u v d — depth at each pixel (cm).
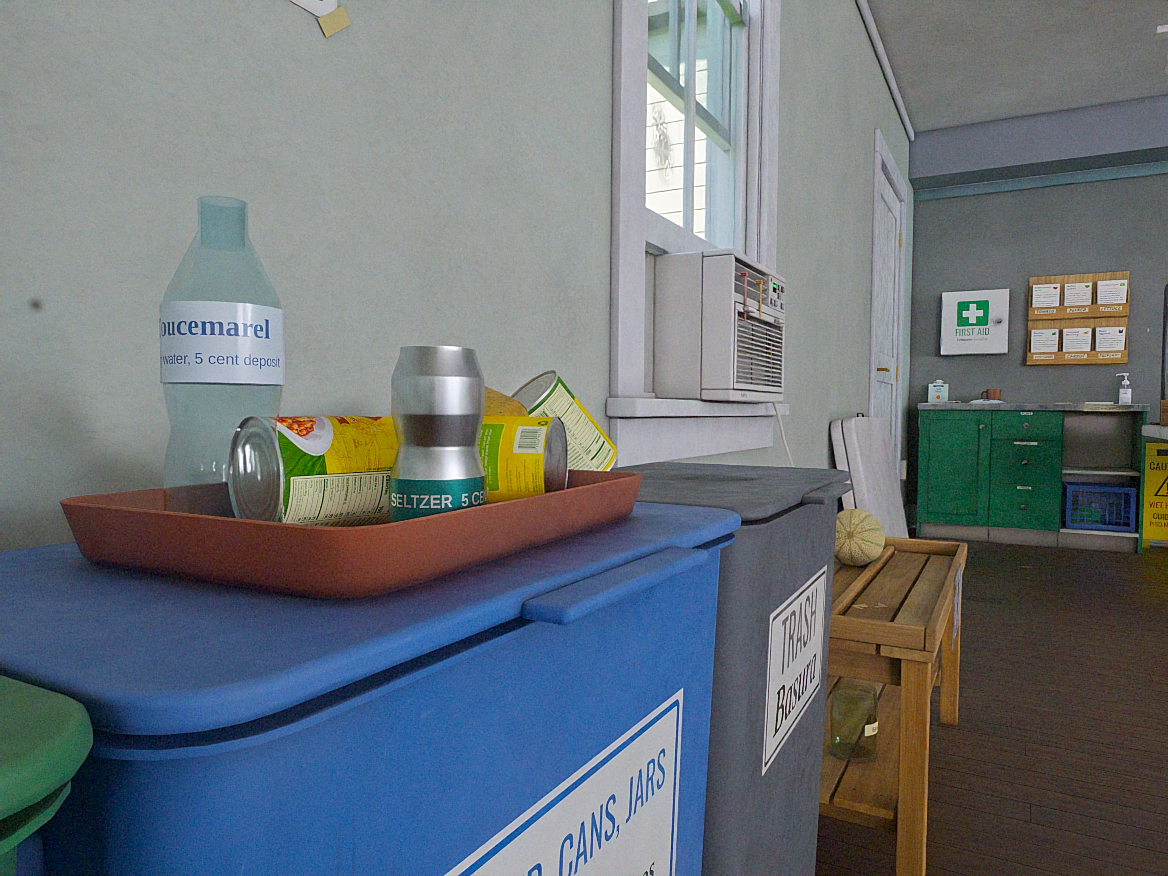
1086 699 212.7
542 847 42.0
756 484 90.3
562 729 43.3
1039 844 140.9
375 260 86.0
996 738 186.7
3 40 54.0
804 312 260.5
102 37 59.8
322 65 78.7
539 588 38.1
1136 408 425.7
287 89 75.1
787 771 91.8
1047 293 478.0
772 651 81.2
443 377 45.1
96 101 59.6
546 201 116.7
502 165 106.5
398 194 88.9
